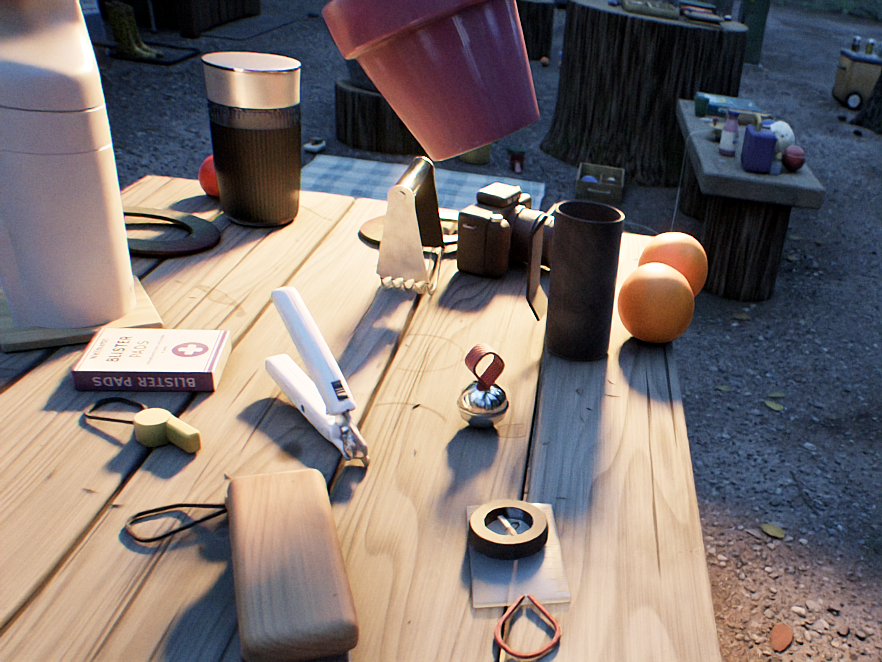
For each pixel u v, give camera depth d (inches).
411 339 31.67
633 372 32.41
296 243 37.54
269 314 31.49
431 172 35.18
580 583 21.88
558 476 25.75
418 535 22.44
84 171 25.83
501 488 24.78
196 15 224.95
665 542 23.89
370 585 20.60
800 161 120.79
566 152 174.87
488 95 24.75
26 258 26.14
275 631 16.53
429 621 19.94
